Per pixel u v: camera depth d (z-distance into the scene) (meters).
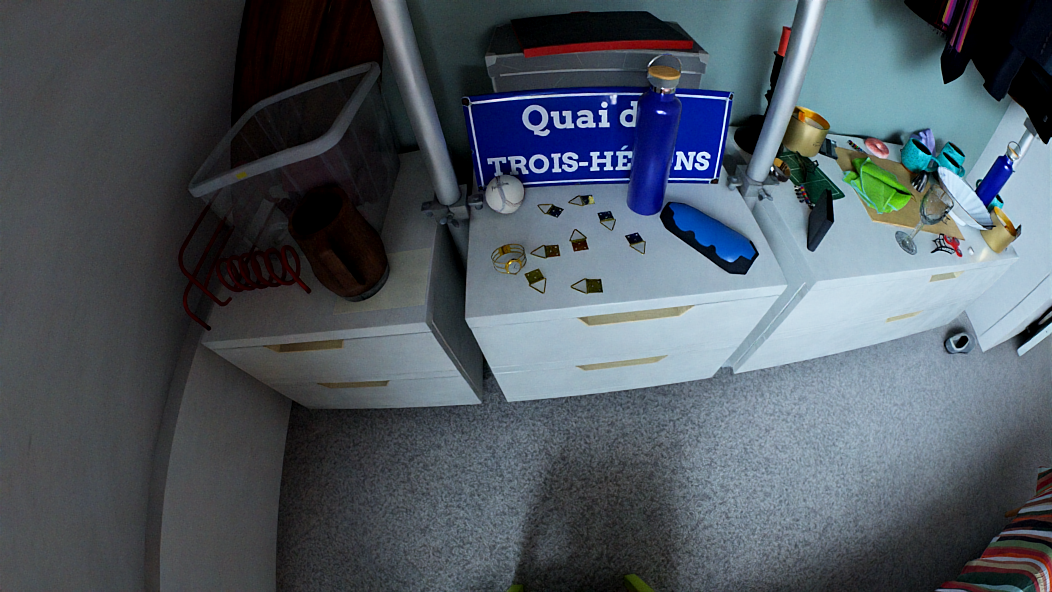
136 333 0.478
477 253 0.648
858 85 0.700
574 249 0.633
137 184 0.379
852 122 0.811
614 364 0.799
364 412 1.088
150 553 0.433
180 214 0.582
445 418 1.064
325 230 0.474
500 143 0.657
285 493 0.945
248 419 0.889
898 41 0.543
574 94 0.587
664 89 0.461
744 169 0.668
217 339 0.601
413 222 0.708
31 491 0.126
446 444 1.020
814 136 0.682
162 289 0.574
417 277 0.631
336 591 0.782
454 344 0.746
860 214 0.635
